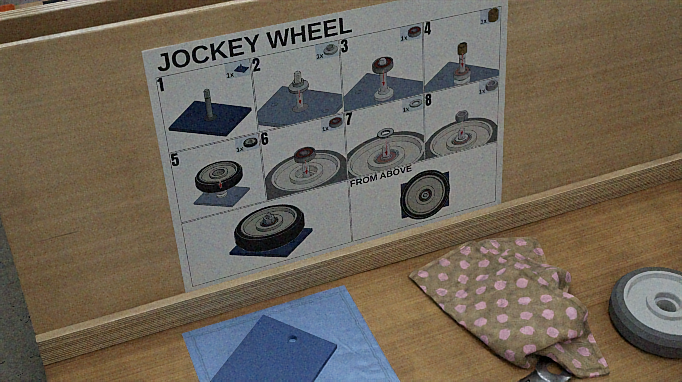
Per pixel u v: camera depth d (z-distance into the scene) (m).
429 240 1.142
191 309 1.050
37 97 0.887
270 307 1.082
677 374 1.012
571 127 1.172
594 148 1.205
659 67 1.184
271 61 0.965
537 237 1.181
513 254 1.139
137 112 0.934
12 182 0.916
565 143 1.181
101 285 1.010
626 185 1.235
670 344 1.010
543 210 1.196
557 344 1.019
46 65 0.876
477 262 1.129
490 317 1.043
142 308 1.026
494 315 1.044
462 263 1.132
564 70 1.125
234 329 1.055
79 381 0.997
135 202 0.980
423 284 1.103
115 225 0.983
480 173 1.147
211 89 0.953
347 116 1.033
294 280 1.089
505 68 1.088
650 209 1.225
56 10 0.939
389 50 1.015
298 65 0.980
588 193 1.212
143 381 0.998
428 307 1.085
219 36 0.930
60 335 0.995
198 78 0.942
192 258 1.039
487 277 1.100
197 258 1.042
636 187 1.246
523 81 1.108
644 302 1.059
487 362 1.022
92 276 1.001
